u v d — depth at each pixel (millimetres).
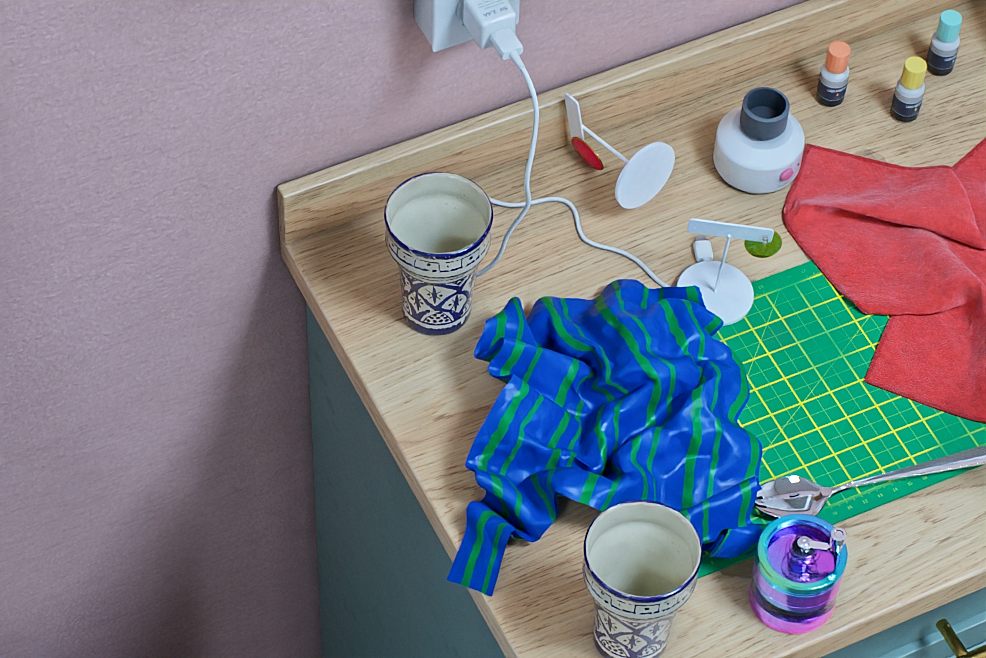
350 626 2465
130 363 2175
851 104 2222
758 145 2132
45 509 2280
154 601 2476
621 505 1846
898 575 1960
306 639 2662
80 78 1888
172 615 2510
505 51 1926
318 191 2085
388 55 2022
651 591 1909
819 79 2205
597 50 2135
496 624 1933
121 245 2053
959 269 2082
